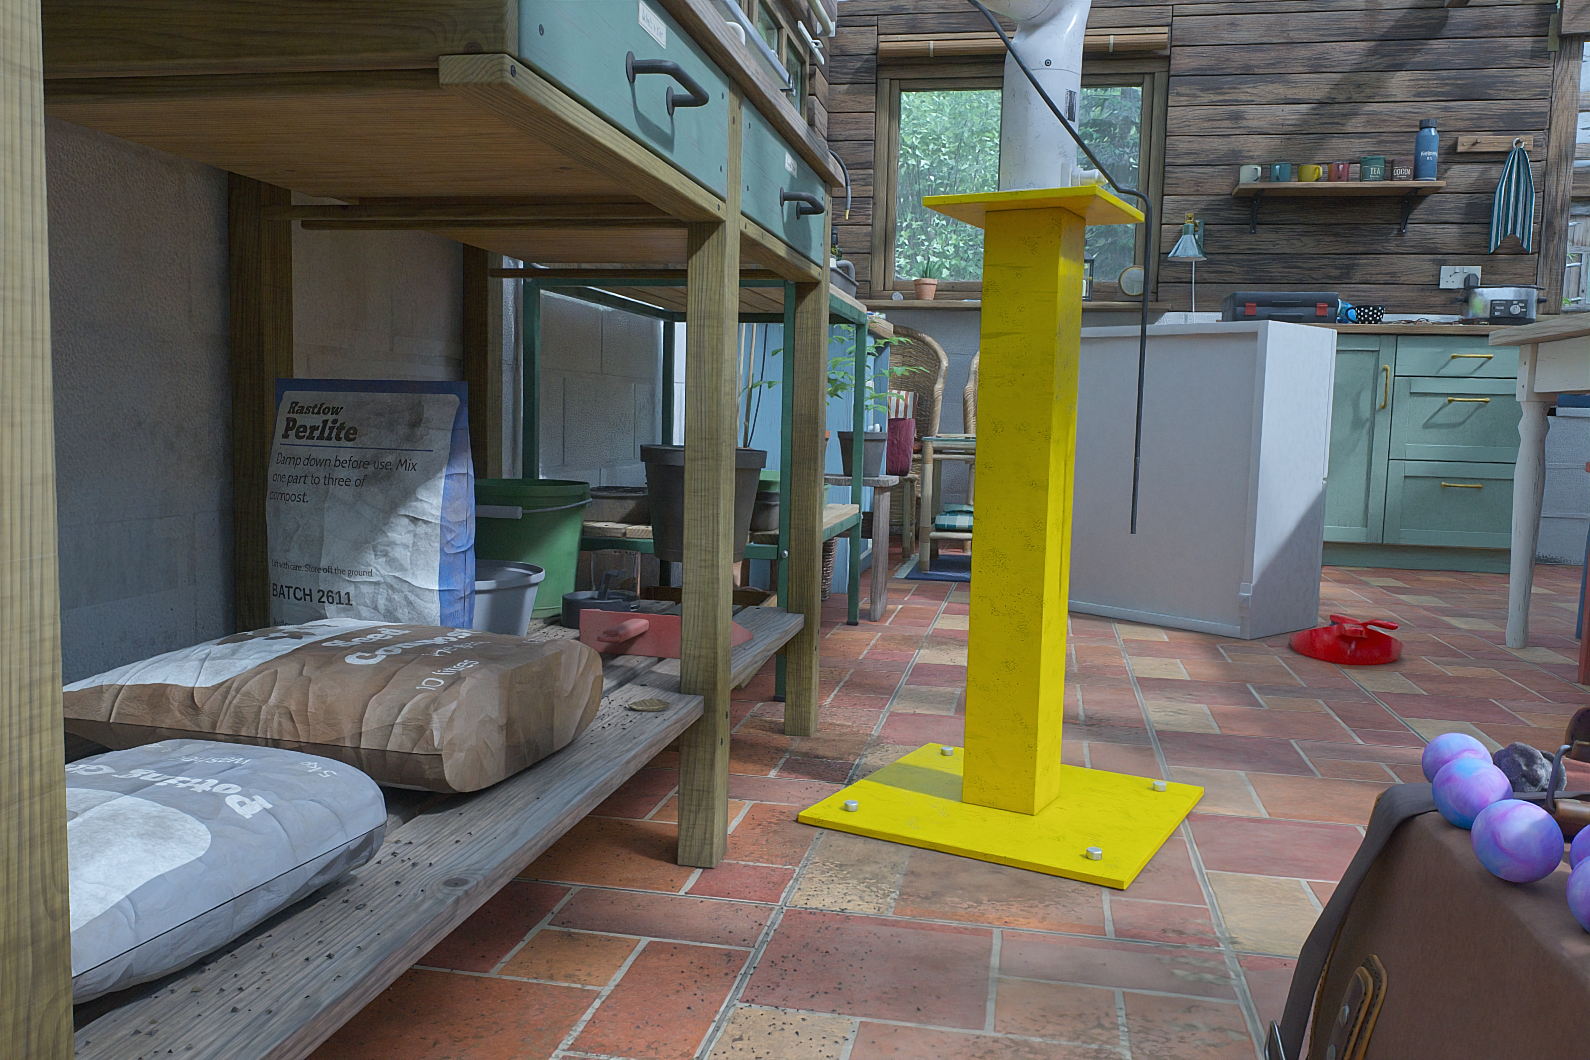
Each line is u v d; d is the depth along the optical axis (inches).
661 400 125.38
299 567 51.95
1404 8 192.00
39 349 16.99
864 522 126.30
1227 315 188.60
